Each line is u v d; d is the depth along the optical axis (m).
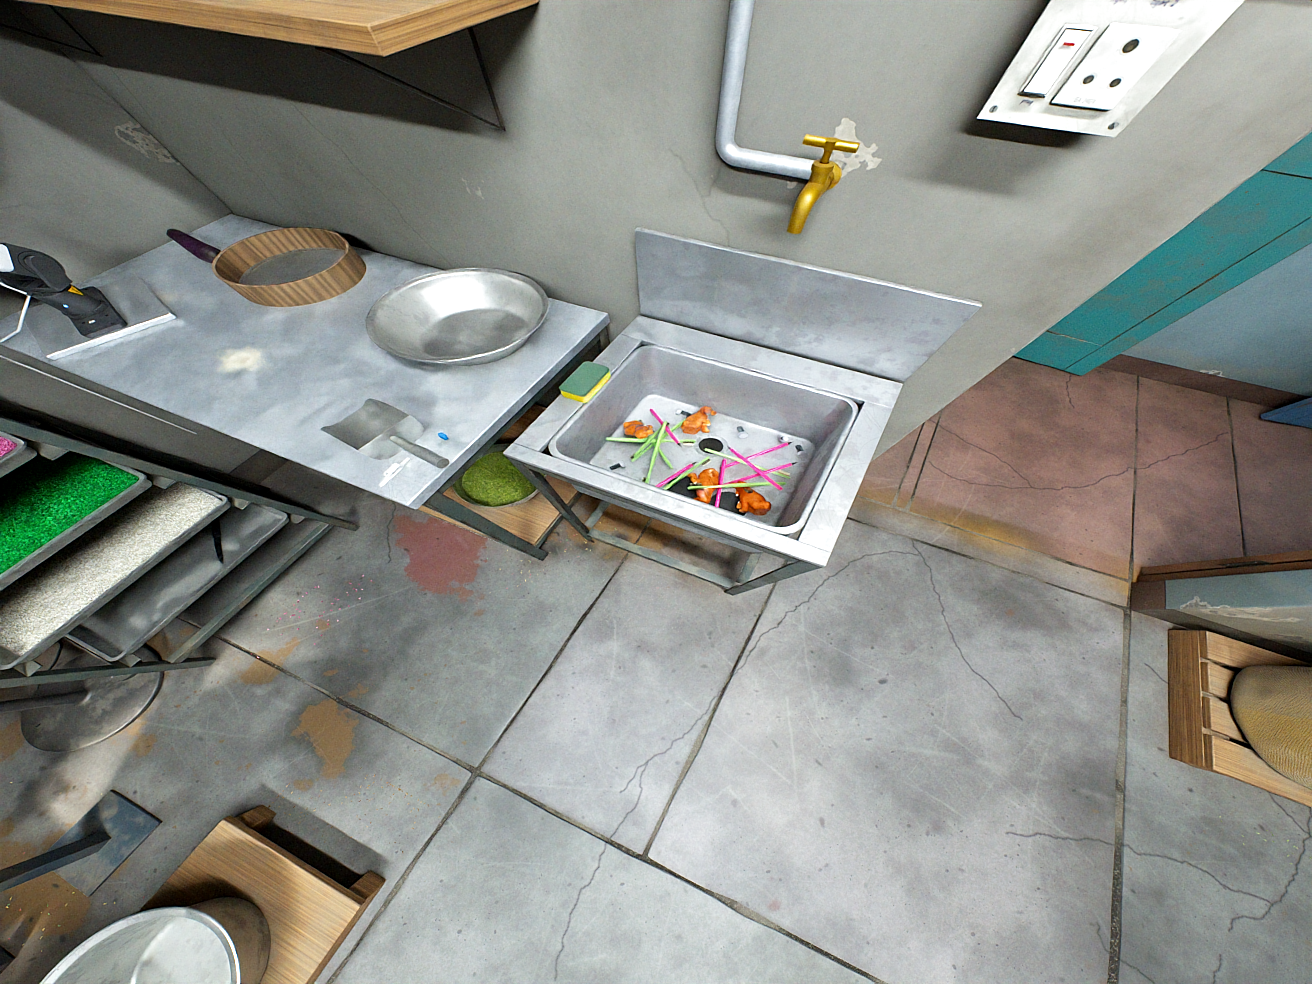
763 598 1.309
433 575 1.344
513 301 0.851
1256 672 1.070
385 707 1.152
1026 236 0.483
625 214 0.655
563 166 0.619
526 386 0.763
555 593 1.315
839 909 0.947
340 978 0.891
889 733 1.124
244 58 0.650
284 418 0.723
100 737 1.101
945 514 1.462
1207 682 1.108
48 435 0.705
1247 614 1.064
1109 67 0.322
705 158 0.534
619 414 0.872
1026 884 0.970
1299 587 0.968
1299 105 0.331
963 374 0.698
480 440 0.713
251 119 0.764
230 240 1.004
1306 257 1.263
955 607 1.296
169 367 0.786
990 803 1.046
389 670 1.200
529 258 0.832
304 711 1.147
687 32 0.428
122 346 0.815
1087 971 0.899
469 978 0.891
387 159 0.732
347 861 0.987
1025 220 0.469
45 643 0.865
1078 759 1.094
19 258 0.727
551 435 0.682
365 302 0.885
